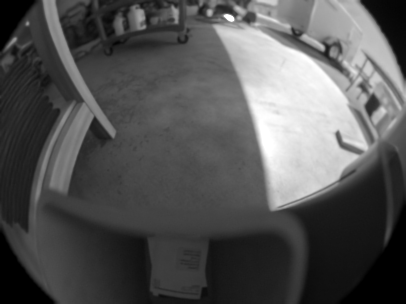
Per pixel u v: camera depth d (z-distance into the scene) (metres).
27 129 0.114
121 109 0.524
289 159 0.417
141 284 0.178
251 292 0.071
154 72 0.678
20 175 0.085
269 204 0.339
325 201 0.096
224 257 0.180
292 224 0.065
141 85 0.612
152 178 0.378
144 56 0.822
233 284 0.116
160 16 1.250
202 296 0.186
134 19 0.721
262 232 0.083
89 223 0.123
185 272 0.231
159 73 0.670
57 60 0.139
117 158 0.405
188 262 0.249
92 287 0.059
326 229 0.077
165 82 0.620
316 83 0.787
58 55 0.130
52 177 0.159
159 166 0.398
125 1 0.488
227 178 0.384
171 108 0.523
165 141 0.444
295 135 0.474
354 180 0.061
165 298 0.176
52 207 0.067
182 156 0.418
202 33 1.190
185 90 0.585
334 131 0.506
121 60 0.821
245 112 0.524
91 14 1.296
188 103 0.539
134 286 0.150
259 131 0.476
